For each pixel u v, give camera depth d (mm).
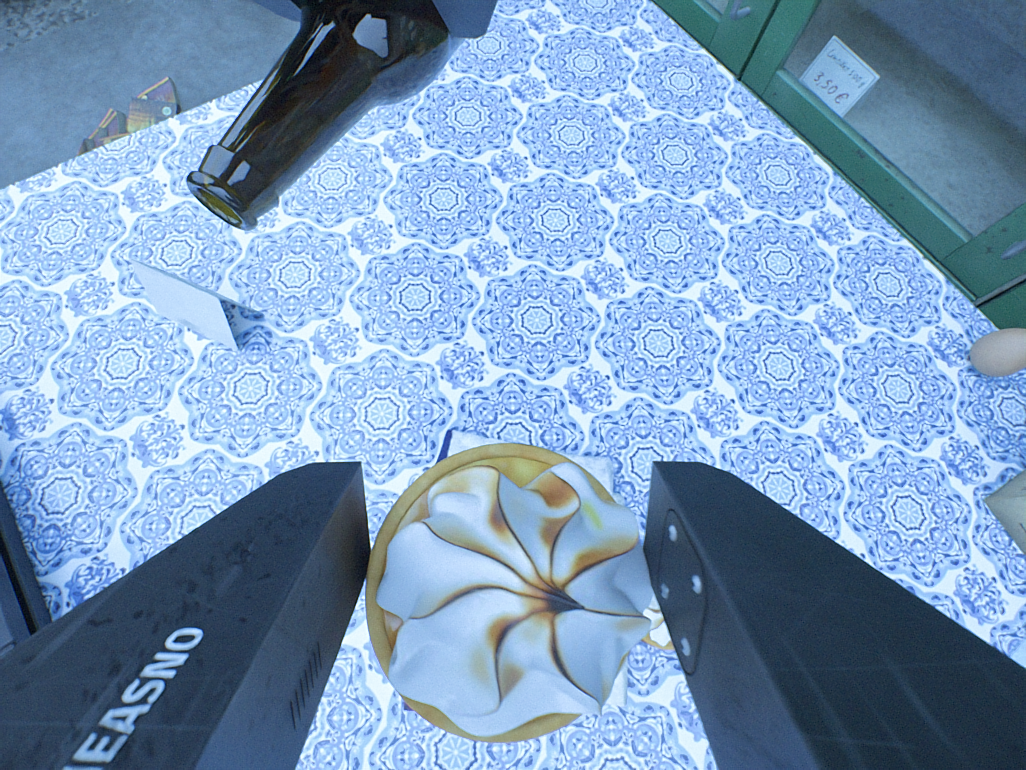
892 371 488
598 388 463
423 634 91
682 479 101
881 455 458
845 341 496
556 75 595
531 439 443
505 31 616
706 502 93
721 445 452
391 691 371
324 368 454
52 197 497
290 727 71
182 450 421
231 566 76
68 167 511
